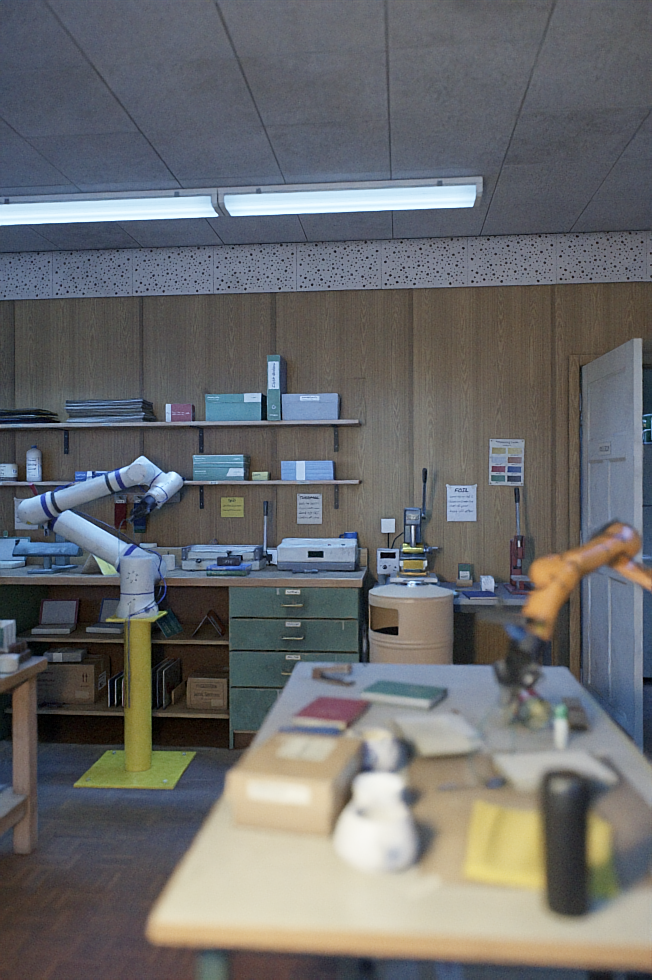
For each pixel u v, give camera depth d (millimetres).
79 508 4804
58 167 3532
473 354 4566
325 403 4404
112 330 4777
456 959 1132
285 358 4674
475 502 4566
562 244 4500
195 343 4727
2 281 4829
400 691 2211
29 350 4829
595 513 4270
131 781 3588
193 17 2401
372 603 3644
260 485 4694
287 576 4037
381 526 4591
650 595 5351
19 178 3660
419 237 4568
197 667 4688
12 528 4847
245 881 1218
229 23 2435
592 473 4325
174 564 4348
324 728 1906
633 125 3145
